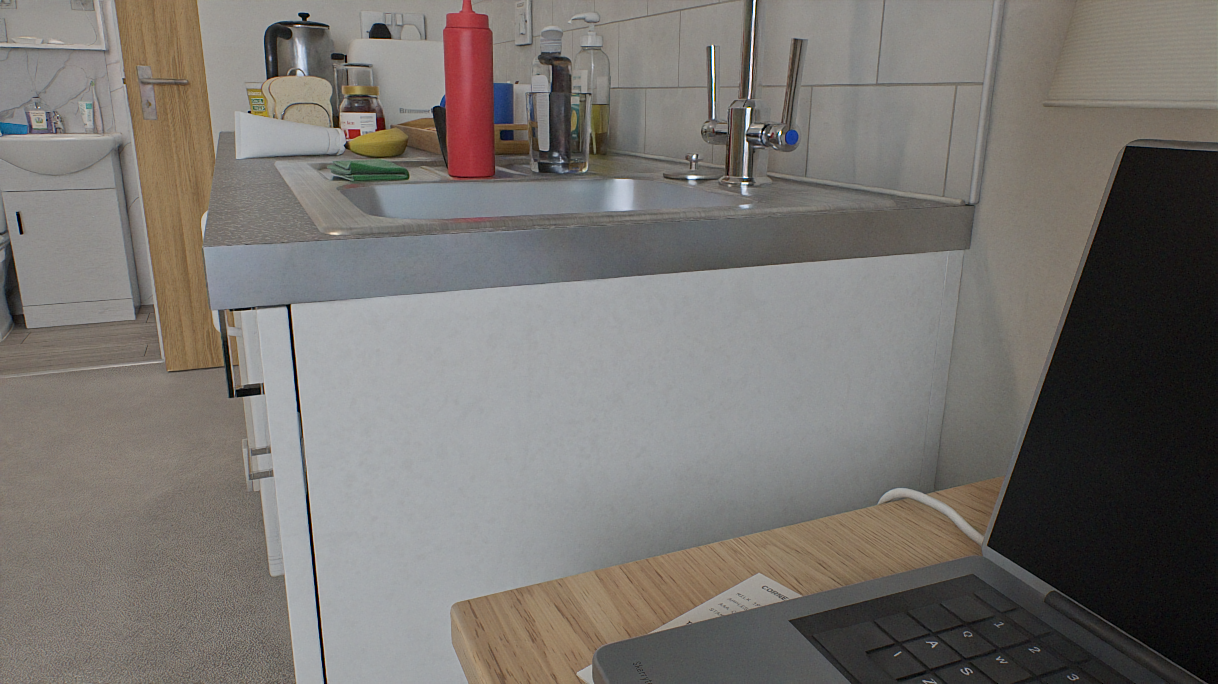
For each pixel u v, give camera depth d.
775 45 0.940
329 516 0.556
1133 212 0.379
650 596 0.409
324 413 0.537
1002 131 0.685
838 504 0.747
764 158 0.816
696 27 1.091
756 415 0.683
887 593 0.390
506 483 0.604
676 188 0.864
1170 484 0.347
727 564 0.438
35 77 3.622
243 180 0.848
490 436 0.589
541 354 0.590
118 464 2.293
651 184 0.909
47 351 3.282
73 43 3.640
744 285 0.646
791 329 0.675
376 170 0.866
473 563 0.610
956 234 0.715
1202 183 0.354
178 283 2.976
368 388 0.545
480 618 0.390
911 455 0.769
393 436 0.560
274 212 0.622
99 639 1.559
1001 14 0.669
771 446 0.698
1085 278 0.396
